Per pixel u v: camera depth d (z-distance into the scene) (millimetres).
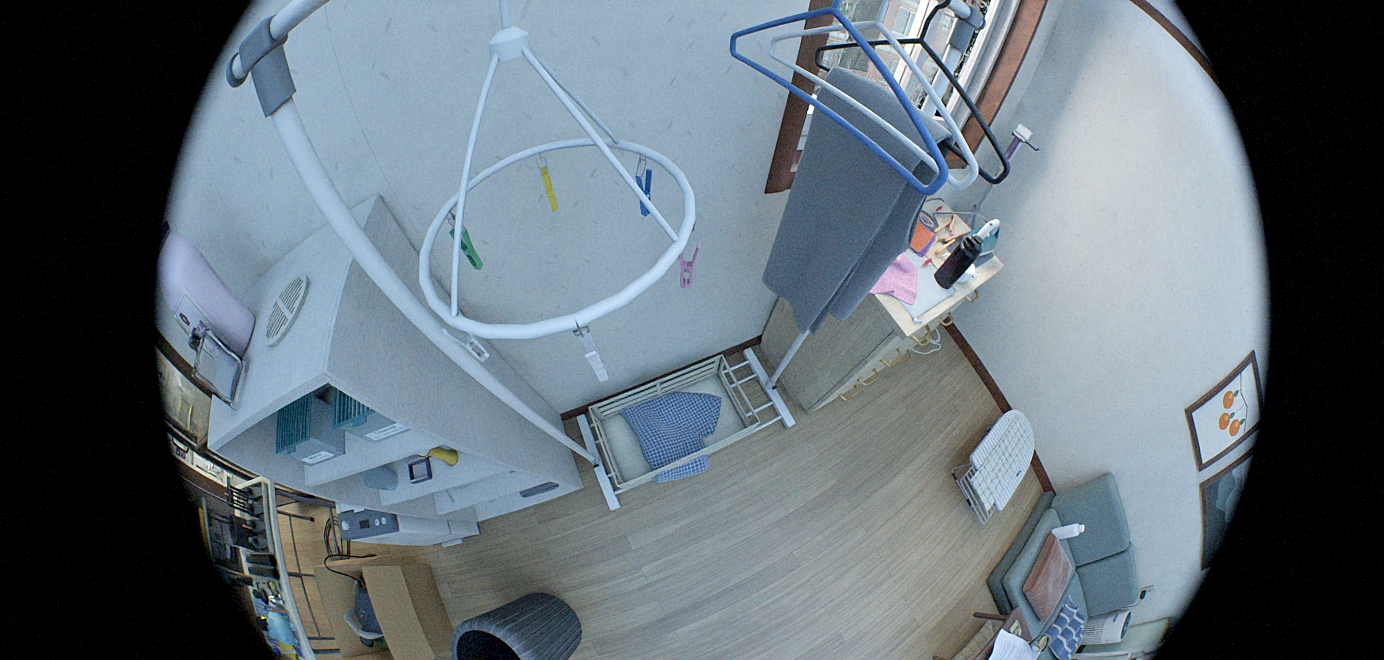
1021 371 1349
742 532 1136
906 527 1154
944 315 1199
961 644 758
